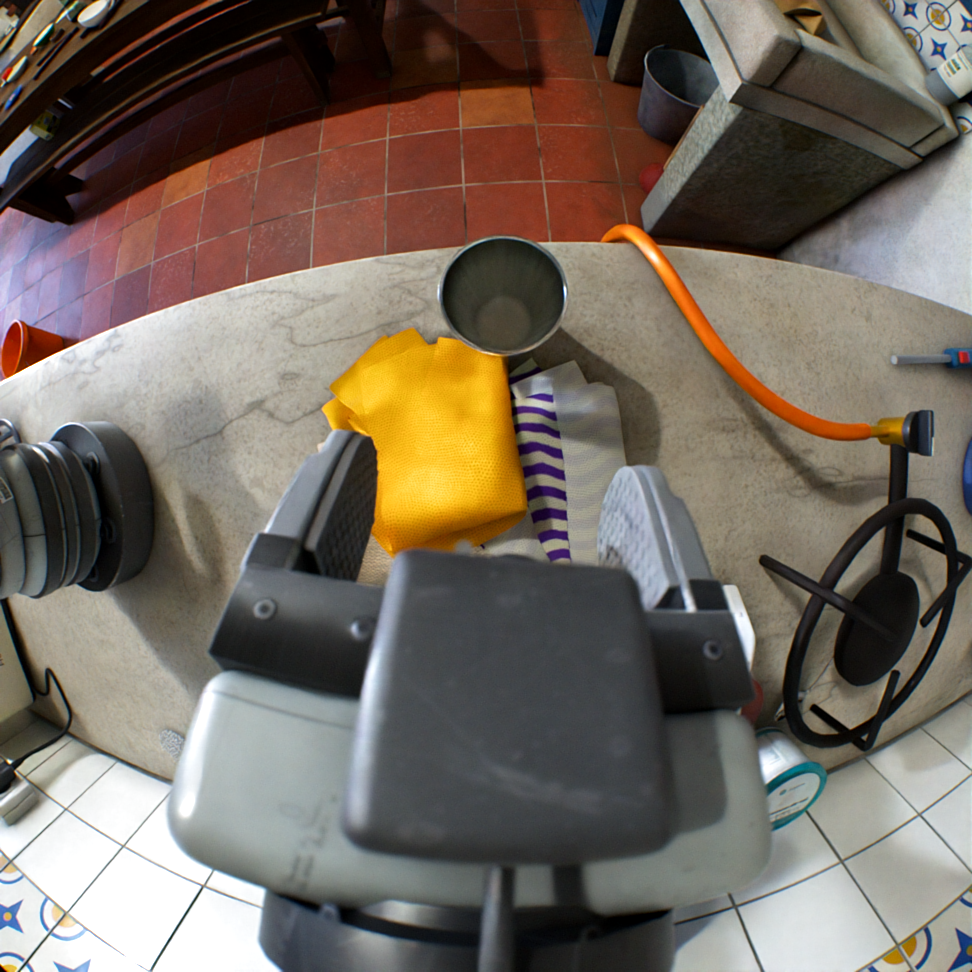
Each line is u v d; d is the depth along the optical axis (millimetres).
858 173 548
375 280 310
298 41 759
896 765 303
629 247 300
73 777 321
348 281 311
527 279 267
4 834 147
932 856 144
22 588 206
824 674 336
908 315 287
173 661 362
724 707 61
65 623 371
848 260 775
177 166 1130
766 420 311
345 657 60
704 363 308
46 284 1201
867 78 277
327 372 320
